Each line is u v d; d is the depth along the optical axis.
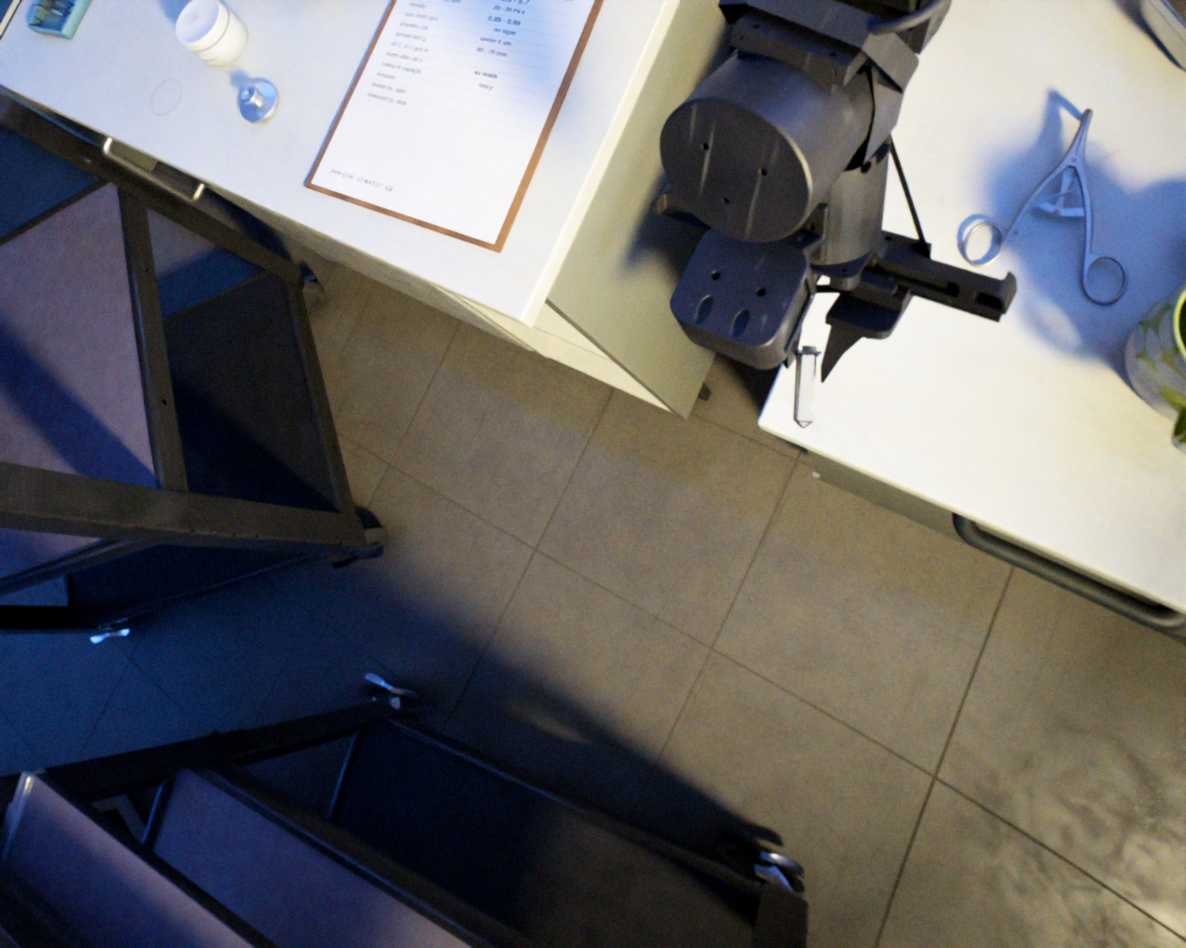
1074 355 0.527
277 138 0.943
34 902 0.605
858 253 0.374
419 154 0.842
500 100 0.821
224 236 1.574
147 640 1.789
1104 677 1.057
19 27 1.278
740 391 1.432
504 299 0.748
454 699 1.452
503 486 1.567
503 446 1.597
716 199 0.326
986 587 1.152
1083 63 0.588
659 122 0.852
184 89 1.045
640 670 1.333
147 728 1.705
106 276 1.316
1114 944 0.977
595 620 1.398
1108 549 0.482
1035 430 0.522
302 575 1.684
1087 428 0.509
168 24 1.107
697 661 1.298
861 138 0.319
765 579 1.299
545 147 0.785
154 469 1.128
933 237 0.598
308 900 0.827
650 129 0.838
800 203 0.297
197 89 1.034
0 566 1.198
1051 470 0.510
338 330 1.866
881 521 1.251
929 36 0.307
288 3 1.016
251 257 1.630
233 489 1.613
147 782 0.933
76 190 2.451
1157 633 1.050
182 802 0.933
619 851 1.089
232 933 0.580
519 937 0.754
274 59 0.991
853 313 0.381
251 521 1.235
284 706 1.591
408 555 1.600
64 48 1.199
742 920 0.998
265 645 1.660
